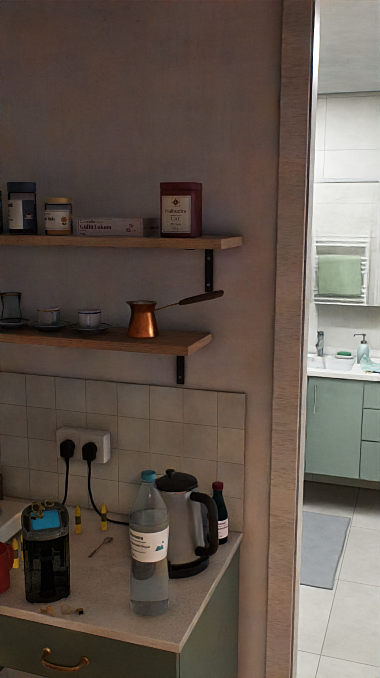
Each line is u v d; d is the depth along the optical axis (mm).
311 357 4269
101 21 1806
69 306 1981
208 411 1884
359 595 3193
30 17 1869
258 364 1828
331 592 3217
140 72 1796
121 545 1842
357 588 3252
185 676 1505
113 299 1932
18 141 1944
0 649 1590
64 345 1776
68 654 1529
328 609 3081
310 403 3956
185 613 1534
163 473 1962
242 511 1903
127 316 1927
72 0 1822
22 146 1943
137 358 1940
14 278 2024
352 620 2999
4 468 2139
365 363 4039
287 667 1938
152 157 1825
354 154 4093
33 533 1537
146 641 1450
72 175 1908
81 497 2065
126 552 1804
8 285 2035
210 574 1697
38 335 1806
